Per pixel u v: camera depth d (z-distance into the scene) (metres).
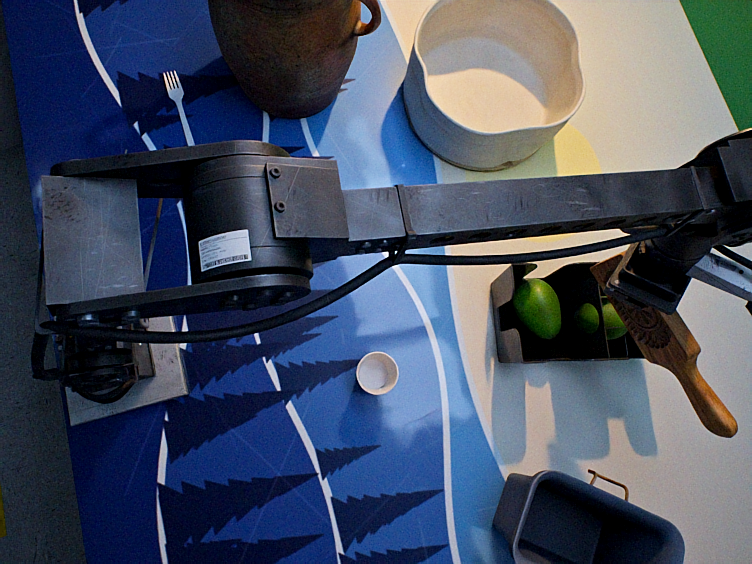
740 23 0.884
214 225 0.250
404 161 0.847
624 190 0.336
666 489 0.770
